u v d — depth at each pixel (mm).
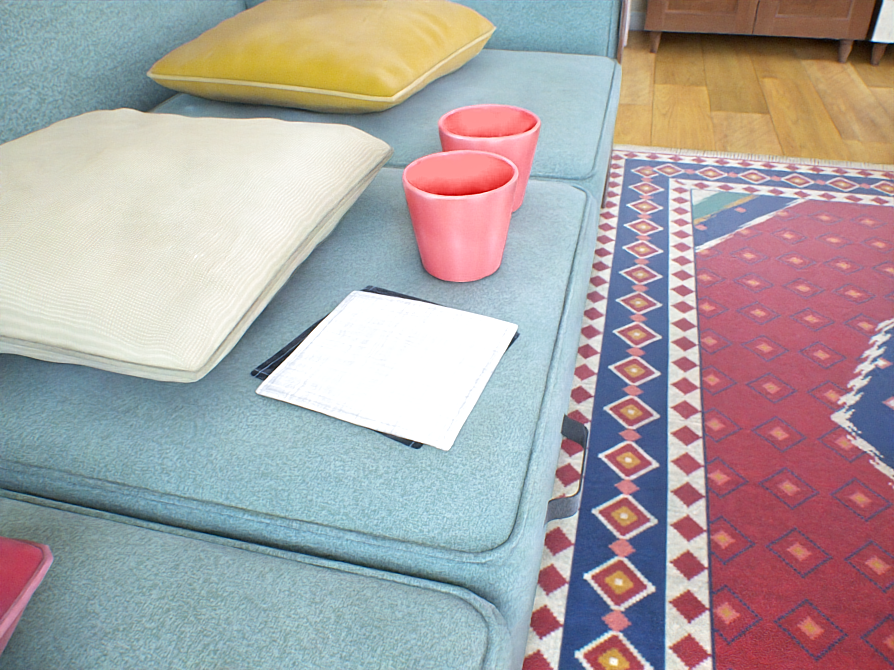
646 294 1485
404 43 1060
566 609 901
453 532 464
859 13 2695
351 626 403
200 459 513
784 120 2323
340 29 1058
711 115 2376
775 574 933
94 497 510
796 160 2034
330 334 621
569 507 738
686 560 955
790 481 1062
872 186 1884
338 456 510
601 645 860
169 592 415
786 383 1255
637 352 1327
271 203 635
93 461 520
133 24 1141
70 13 1007
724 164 2020
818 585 917
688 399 1217
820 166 1997
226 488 497
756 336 1357
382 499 482
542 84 1202
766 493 1045
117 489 506
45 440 533
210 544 462
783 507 1023
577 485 1068
